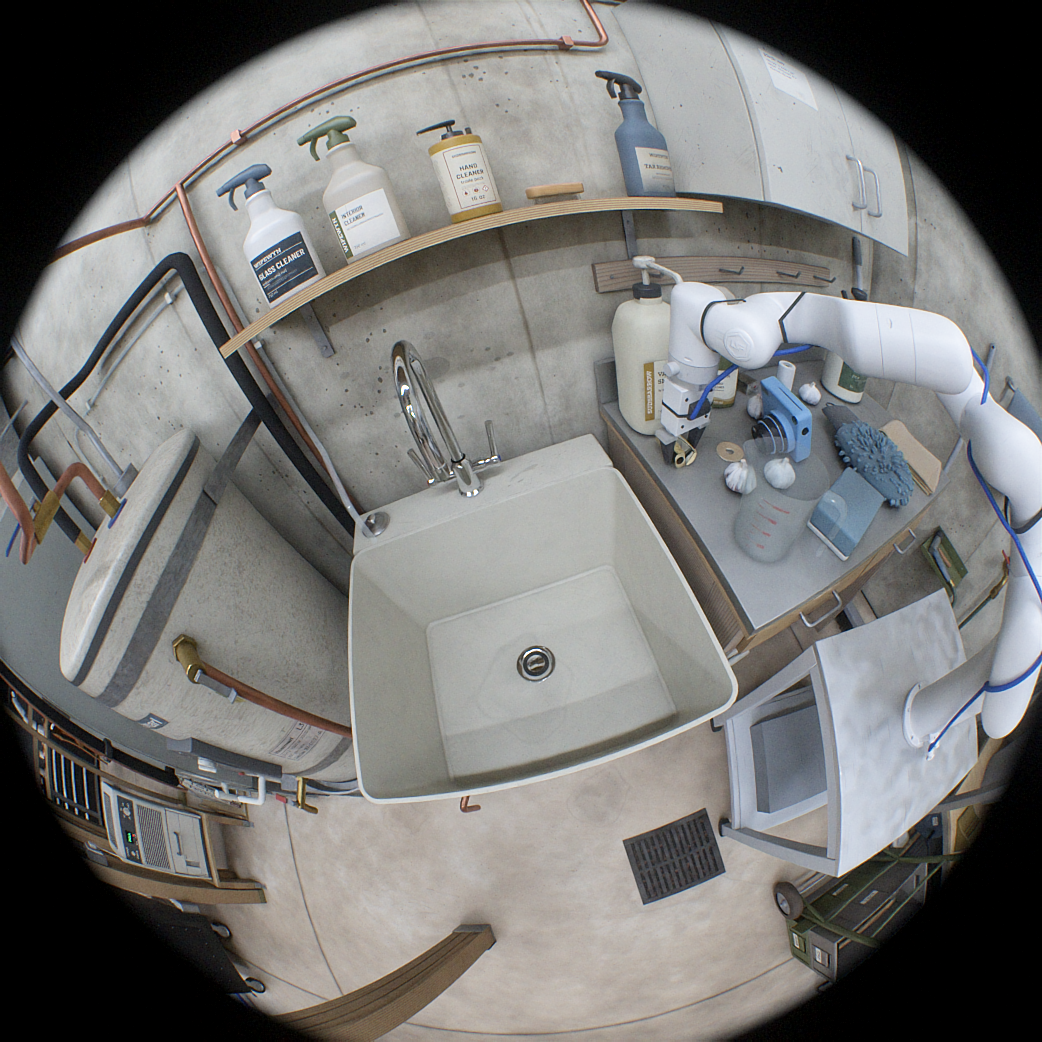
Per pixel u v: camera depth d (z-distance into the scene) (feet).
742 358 1.049
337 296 1.542
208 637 1.150
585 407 2.569
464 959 1.499
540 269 1.732
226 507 1.428
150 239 0.590
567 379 2.361
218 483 1.358
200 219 0.744
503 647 2.749
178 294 1.024
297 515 2.601
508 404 2.412
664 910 2.050
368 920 2.286
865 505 1.276
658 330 1.604
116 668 0.676
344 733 1.802
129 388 1.214
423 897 2.595
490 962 1.854
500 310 1.891
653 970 1.407
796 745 2.164
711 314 1.052
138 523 0.822
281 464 2.225
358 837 3.194
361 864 2.916
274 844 3.018
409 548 2.359
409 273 1.578
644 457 2.051
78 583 0.785
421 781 1.822
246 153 0.561
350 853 3.025
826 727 1.195
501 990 1.473
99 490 0.802
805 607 1.558
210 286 1.122
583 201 1.056
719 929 1.598
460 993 1.418
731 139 0.650
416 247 1.099
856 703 1.127
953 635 0.953
